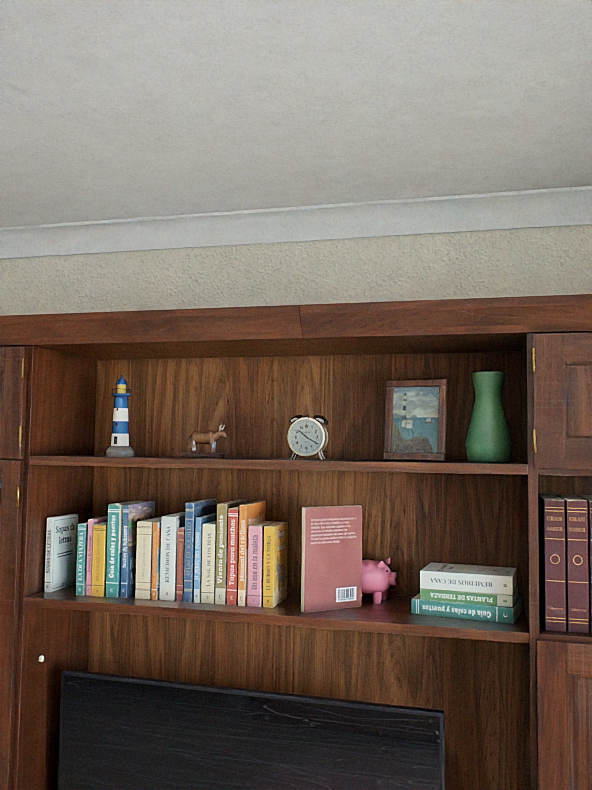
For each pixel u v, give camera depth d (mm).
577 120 1468
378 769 1660
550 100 1385
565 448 1539
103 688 1863
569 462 1536
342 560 1769
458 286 1966
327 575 1747
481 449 1706
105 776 1845
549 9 1099
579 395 1544
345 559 1773
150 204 2011
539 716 1515
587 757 1491
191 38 1189
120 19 1138
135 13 1122
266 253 2106
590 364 1544
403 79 1313
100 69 1291
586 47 1201
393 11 1109
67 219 2155
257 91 1364
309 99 1393
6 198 1977
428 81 1319
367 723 1674
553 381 1554
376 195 1918
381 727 1665
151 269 2191
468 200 1919
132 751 1829
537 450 1553
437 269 1983
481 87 1338
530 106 1410
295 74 1300
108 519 1875
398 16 1121
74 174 1795
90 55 1245
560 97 1373
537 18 1122
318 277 2063
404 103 1404
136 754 1826
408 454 1791
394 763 1651
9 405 1873
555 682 1512
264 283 2101
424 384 1814
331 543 1757
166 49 1223
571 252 1901
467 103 1401
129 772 1828
